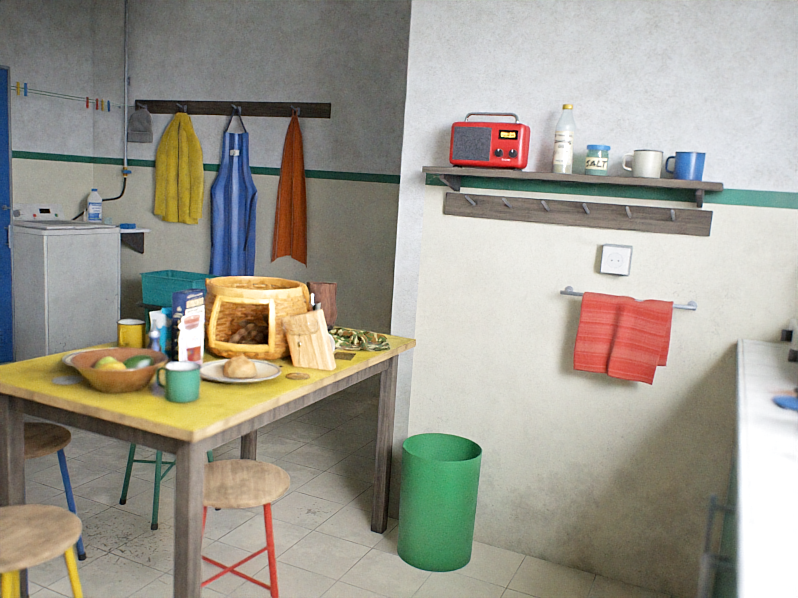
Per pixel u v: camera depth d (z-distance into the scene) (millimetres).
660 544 2400
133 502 2810
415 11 2543
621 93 2287
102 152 5107
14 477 1920
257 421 1874
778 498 996
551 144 2398
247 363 1963
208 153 4719
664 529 2389
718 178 2198
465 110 2508
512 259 2500
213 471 2056
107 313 4646
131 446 2748
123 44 4913
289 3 4337
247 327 2229
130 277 5134
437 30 2517
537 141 2416
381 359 2380
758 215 2164
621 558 2461
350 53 4206
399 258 2681
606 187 2340
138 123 4837
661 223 2262
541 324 2483
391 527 2747
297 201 4398
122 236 4847
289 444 3531
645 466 2391
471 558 2556
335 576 2381
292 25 4346
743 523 910
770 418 1375
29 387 1775
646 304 2248
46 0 4666
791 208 2126
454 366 2638
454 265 2592
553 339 2472
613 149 2317
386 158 4188
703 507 2329
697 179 2103
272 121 4484
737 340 2229
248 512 2791
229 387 1886
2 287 4108
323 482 3114
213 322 2137
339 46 4231
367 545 2599
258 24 4445
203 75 4663
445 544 2430
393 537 2670
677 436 2337
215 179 4720
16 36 4509
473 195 2510
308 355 2124
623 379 2388
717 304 2241
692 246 2252
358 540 2631
